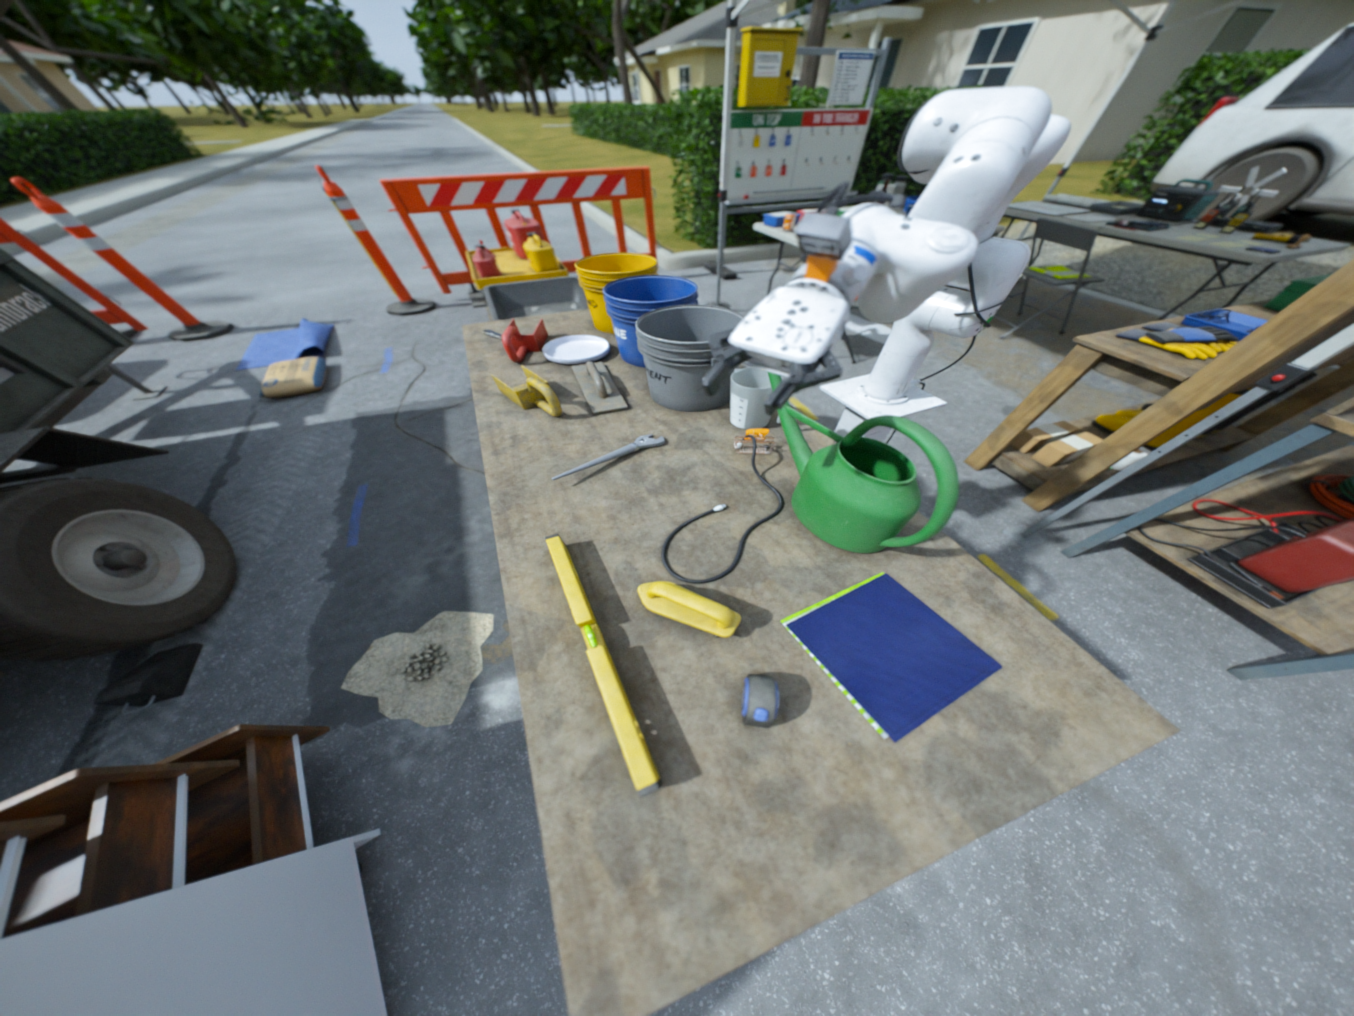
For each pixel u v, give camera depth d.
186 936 0.580
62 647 1.024
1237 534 1.361
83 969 0.486
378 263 3.101
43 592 0.986
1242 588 1.194
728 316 0.967
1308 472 1.580
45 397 1.378
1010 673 0.554
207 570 1.406
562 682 0.550
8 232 2.421
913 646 0.580
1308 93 3.469
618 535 0.735
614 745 0.496
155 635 1.182
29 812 0.599
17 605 0.944
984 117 0.448
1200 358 1.237
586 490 0.820
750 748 0.493
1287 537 1.337
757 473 0.829
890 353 0.902
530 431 0.967
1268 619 1.149
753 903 0.398
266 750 0.906
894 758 0.484
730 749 0.492
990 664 0.561
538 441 0.938
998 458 1.836
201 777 0.767
